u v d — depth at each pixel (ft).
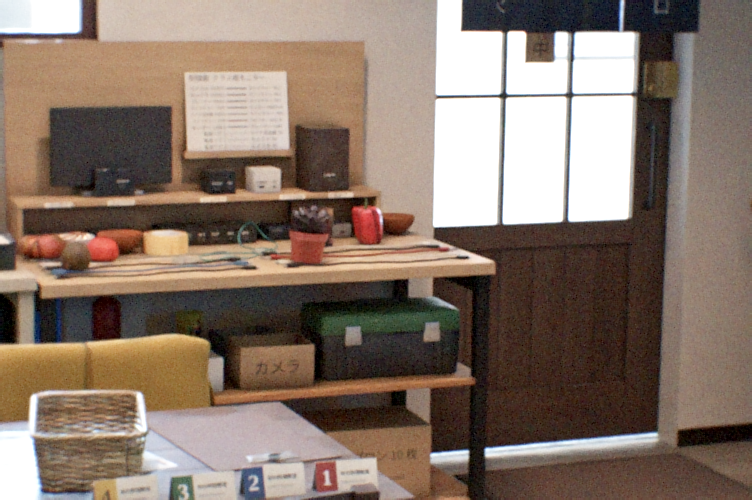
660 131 19.440
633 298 19.628
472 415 16.379
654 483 18.161
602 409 19.698
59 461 9.353
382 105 17.758
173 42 16.738
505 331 19.148
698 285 19.413
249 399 15.507
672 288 19.548
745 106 19.293
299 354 15.807
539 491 17.821
